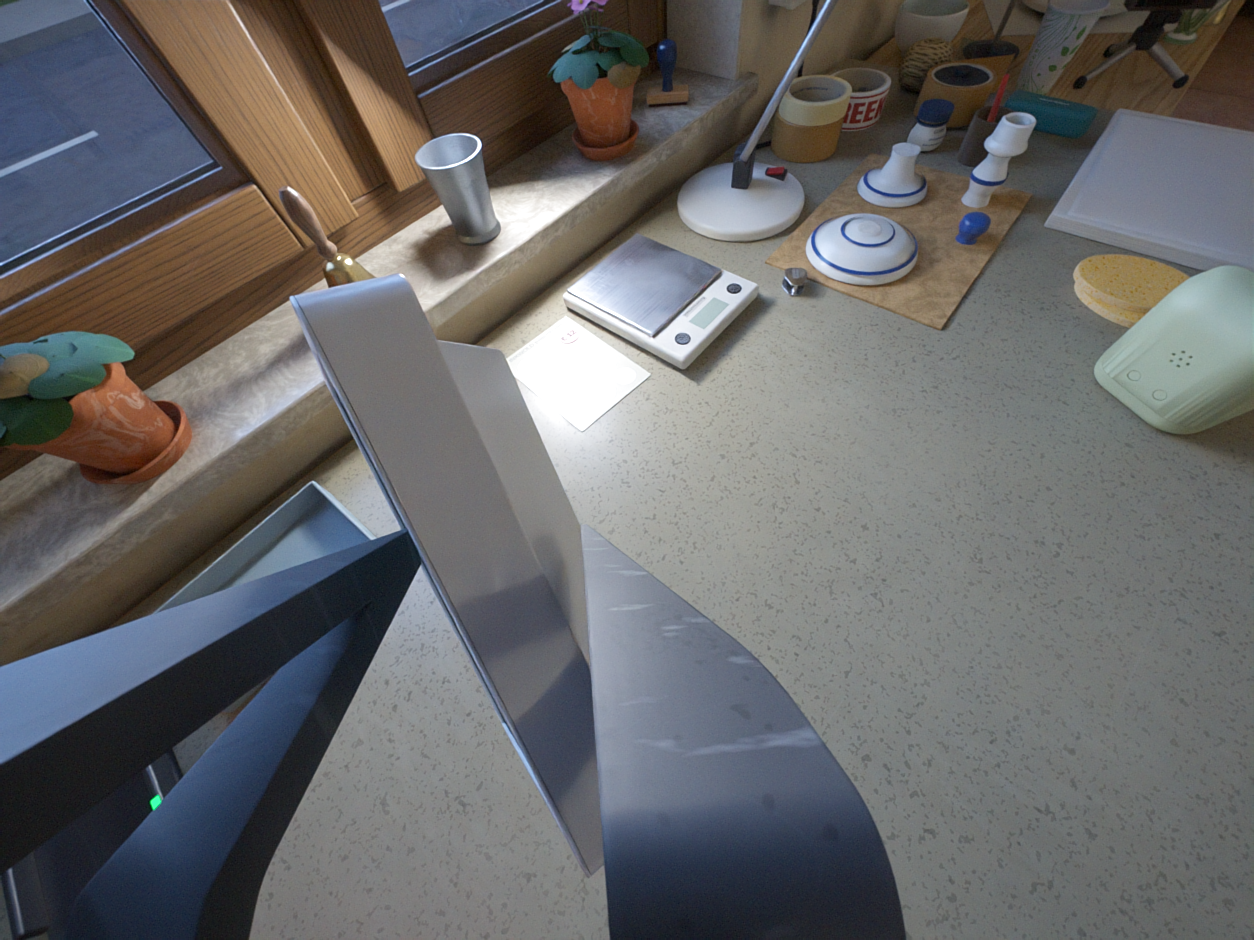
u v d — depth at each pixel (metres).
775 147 0.714
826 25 0.795
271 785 0.067
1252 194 0.548
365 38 0.440
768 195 0.625
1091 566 0.374
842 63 0.857
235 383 0.468
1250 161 0.579
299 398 0.450
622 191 0.621
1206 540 0.376
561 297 0.601
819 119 0.656
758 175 0.649
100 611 0.435
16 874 0.319
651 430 0.482
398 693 0.375
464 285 0.517
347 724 0.367
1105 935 0.271
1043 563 0.379
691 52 0.711
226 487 0.460
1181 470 0.407
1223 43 2.215
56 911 0.317
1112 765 0.310
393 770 0.348
